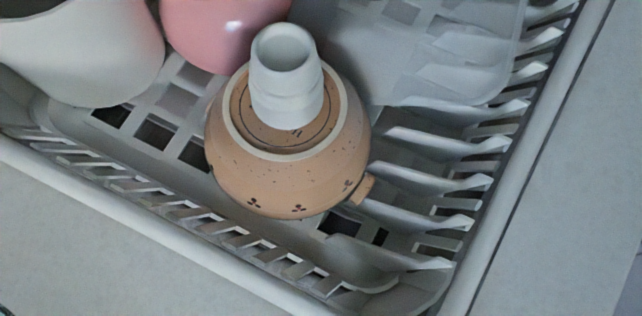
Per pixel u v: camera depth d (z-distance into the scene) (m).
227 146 0.476
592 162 0.581
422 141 0.544
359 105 0.497
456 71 0.563
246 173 0.475
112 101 0.586
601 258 0.549
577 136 0.590
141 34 0.577
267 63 0.428
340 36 0.610
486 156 0.586
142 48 0.580
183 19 0.573
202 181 0.560
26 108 0.581
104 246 0.563
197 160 0.598
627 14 0.635
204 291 0.547
